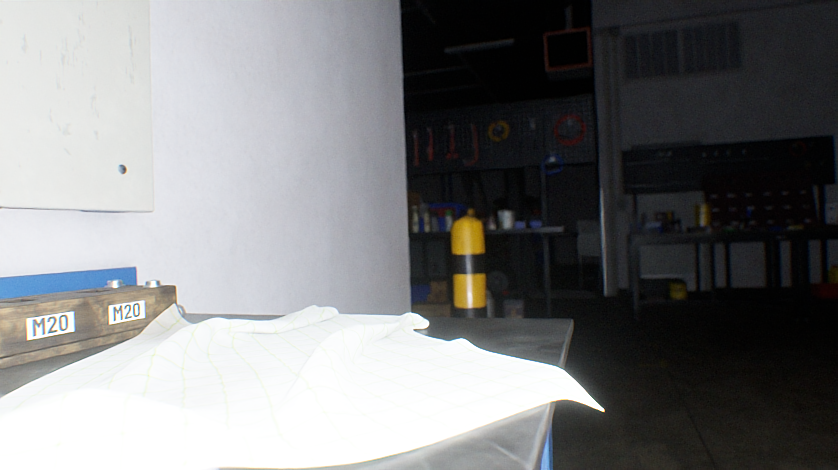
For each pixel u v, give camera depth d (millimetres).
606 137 7441
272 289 1009
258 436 231
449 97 13723
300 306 1101
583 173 14471
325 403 251
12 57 515
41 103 543
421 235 4172
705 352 3878
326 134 1235
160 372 333
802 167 5607
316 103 1195
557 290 7920
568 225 14610
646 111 7272
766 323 4879
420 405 270
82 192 587
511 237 7520
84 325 448
